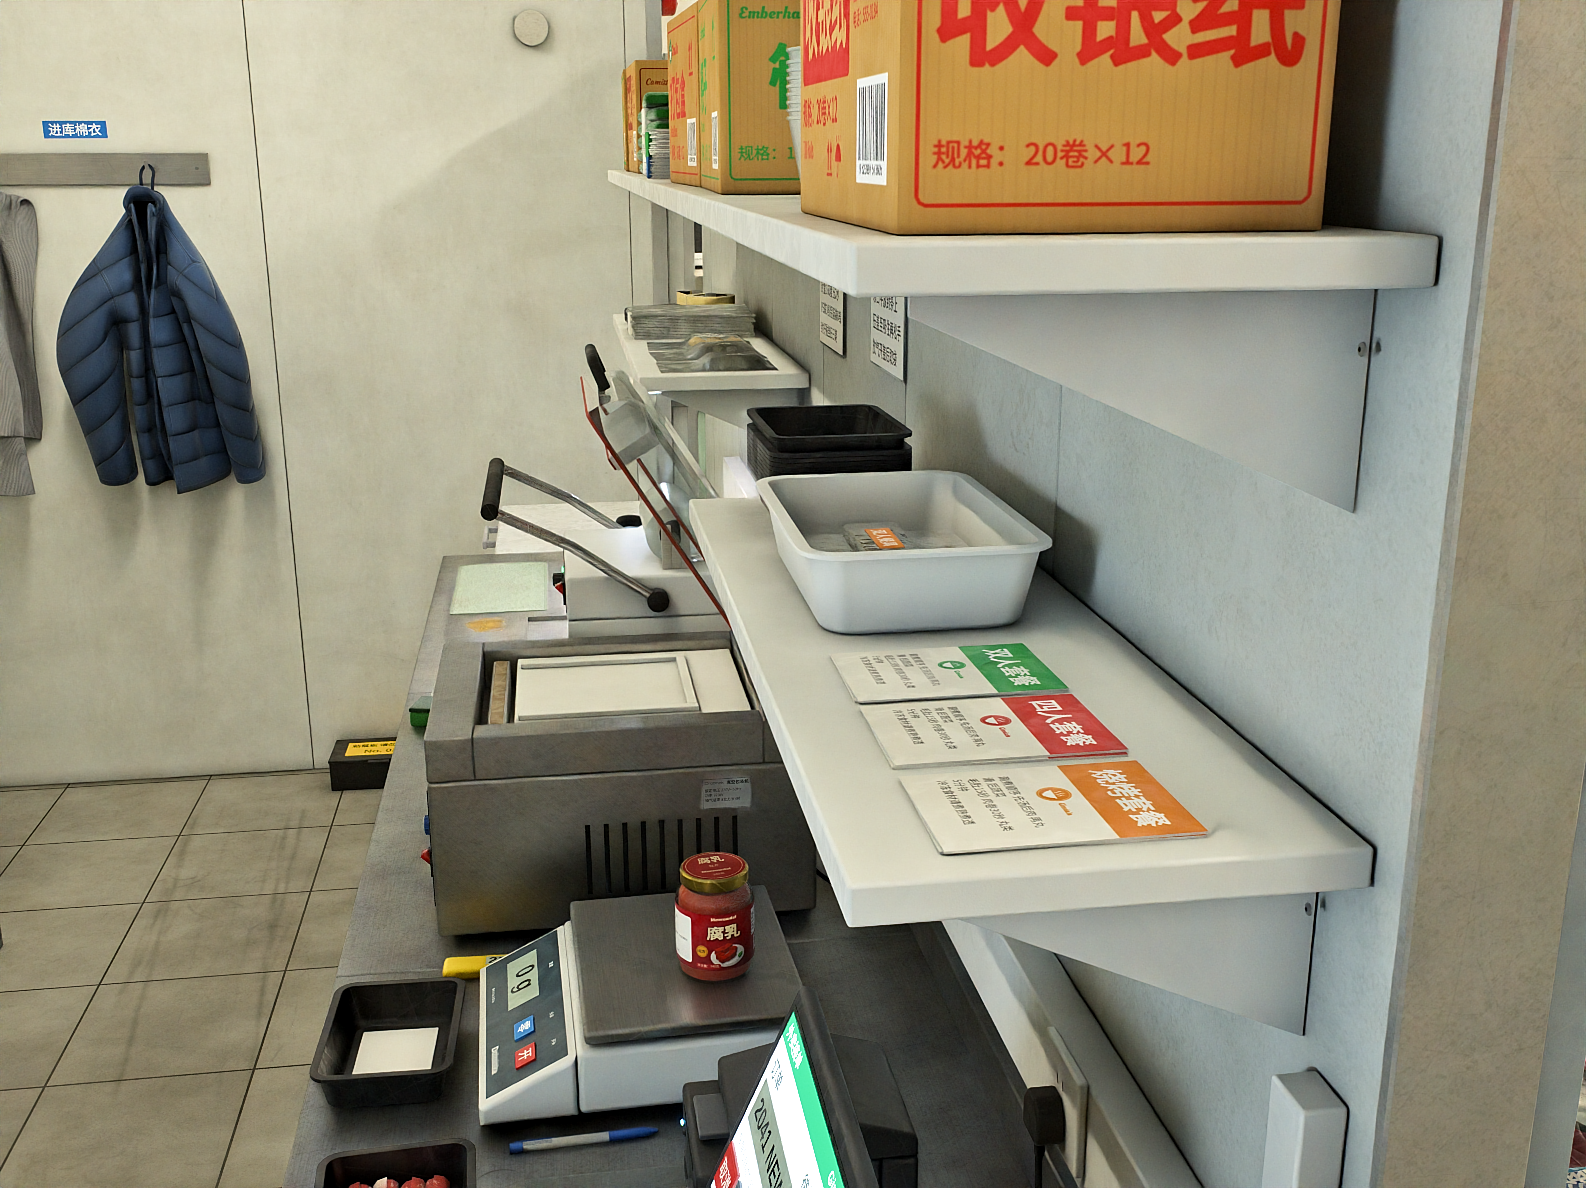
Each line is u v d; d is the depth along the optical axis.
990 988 1.496
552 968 1.688
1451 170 0.745
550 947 1.733
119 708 4.561
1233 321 0.808
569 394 4.512
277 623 4.564
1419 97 0.770
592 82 4.292
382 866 2.098
